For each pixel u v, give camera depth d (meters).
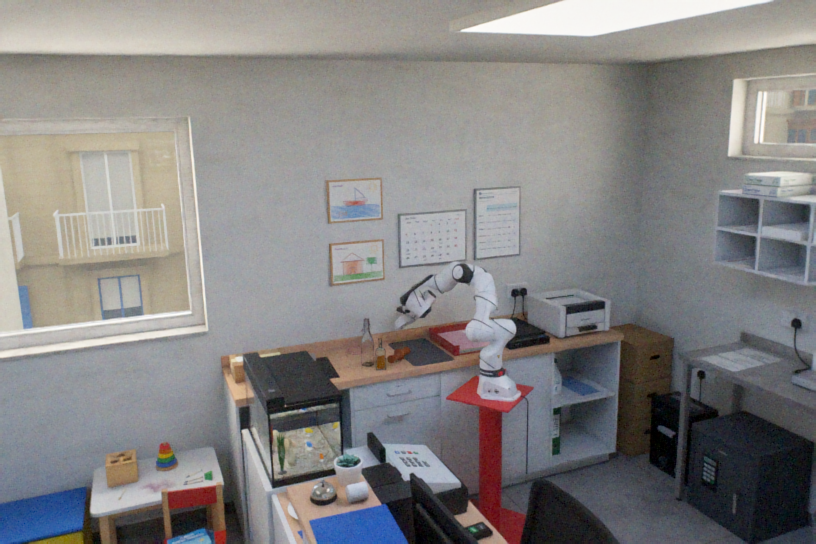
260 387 2.744
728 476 3.573
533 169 4.223
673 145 4.277
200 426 3.703
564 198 4.352
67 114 3.186
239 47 2.952
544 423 4.017
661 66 4.306
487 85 3.997
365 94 3.723
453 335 4.030
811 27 2.668
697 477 3.781
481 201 4.106
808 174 3.348
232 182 3.534
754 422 3.766
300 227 3.717
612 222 4.535
